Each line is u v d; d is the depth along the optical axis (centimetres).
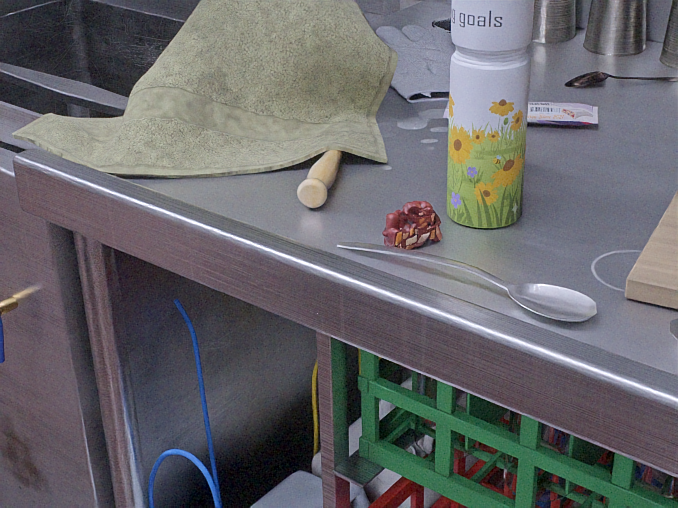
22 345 120.1
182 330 128.0
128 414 117.6
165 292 123.8
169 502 135.2
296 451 155.2
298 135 105.0
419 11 143.5
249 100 104.4
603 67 122.5
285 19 103.9
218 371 135.7
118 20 171.8
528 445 87.6
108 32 174.4
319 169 93.8
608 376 68.2
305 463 158.1
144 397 126.0
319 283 81.1
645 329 75.0
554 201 92.8
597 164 99.3
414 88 114.5
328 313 81.8
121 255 116.6
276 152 102.0
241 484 146.6
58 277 110.4
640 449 68.6
